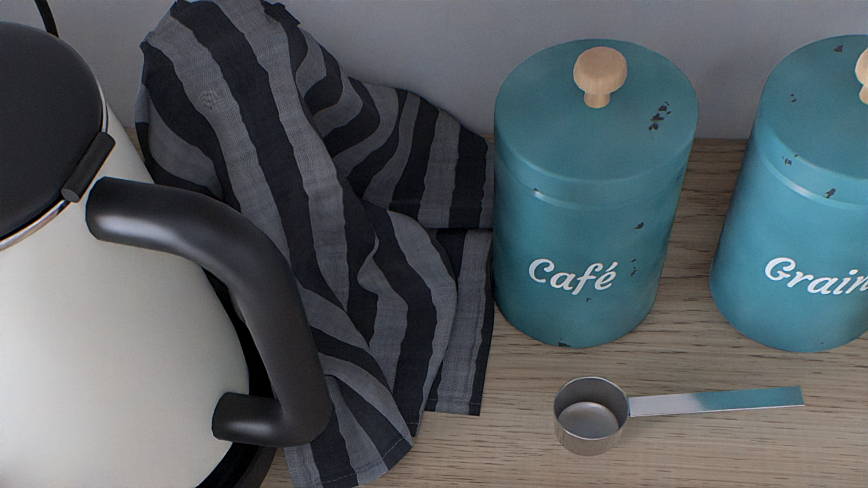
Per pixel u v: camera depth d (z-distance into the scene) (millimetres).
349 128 572
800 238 491
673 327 577
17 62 393
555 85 487
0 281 378
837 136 458
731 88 610
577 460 544
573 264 513
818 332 542
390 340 579
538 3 576
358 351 568
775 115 470
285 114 500
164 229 374
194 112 492
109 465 474
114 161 396
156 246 381
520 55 607
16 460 463
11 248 370
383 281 573
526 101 486
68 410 438
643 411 528
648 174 464
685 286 589
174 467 498
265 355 424
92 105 385
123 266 411
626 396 559
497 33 596
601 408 554
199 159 520
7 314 390
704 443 542
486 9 583
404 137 621
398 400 563
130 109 682
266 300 390
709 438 543
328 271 596
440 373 576
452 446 555
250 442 502
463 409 563
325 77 533
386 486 547
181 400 477
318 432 476
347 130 574
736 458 536
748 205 508
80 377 427
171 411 475
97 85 393
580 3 573
